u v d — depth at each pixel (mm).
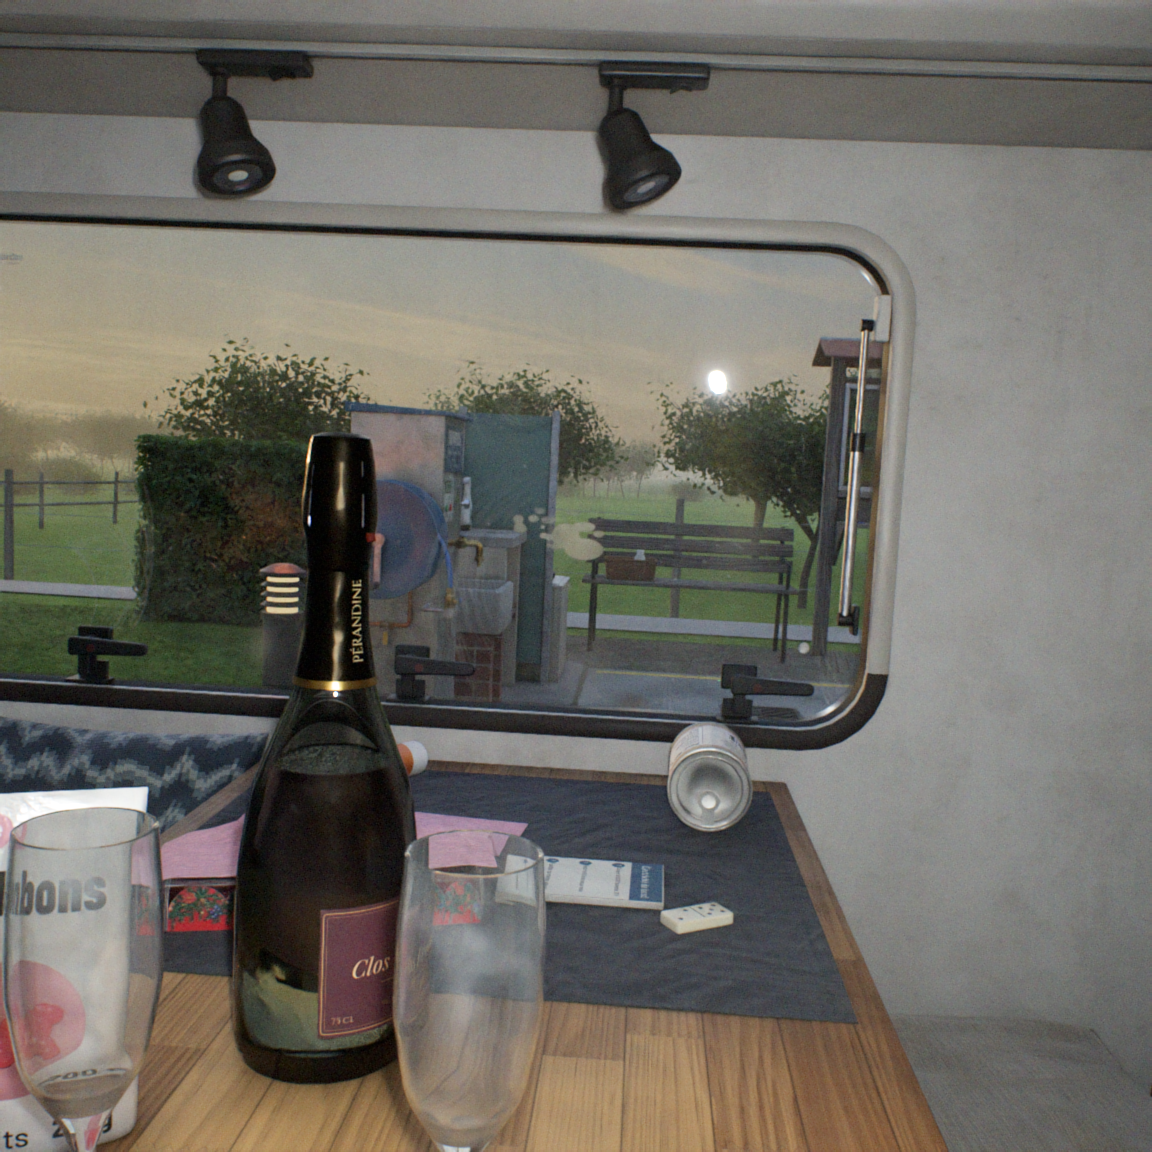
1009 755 1161
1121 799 1159
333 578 567
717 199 1127
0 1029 482
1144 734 1151
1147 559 1135
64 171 1163
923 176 1114
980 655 1154
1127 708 1150
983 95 966
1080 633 1146
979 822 1170
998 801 1167
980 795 1167
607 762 1187
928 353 1129
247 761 1153
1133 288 1112
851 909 1186
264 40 919
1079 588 1142
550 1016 647
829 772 1174
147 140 1155
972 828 1171
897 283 1120
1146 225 1106
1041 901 1174
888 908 1184
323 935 552
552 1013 650
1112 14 820
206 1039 603
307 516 566
